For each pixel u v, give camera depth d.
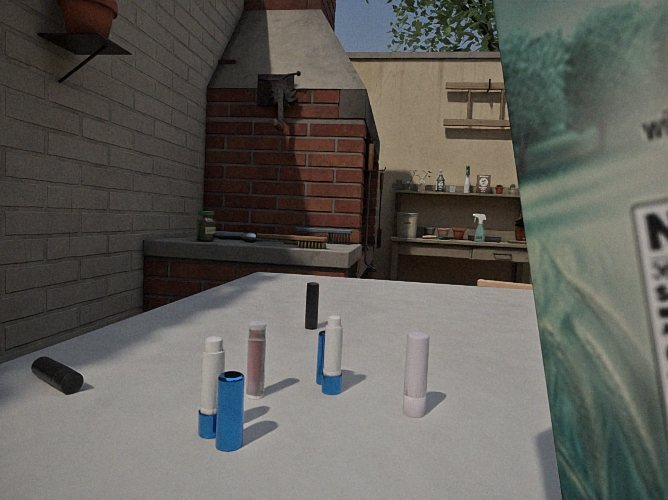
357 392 0.426
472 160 3.904
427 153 3.954
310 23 2.386
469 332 0.683
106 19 1.182
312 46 2.253
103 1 1.154
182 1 1.853
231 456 0.303
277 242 1.882
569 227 0.106
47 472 0.275
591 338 0.102
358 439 0.335
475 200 3.919
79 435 0.321
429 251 3.518
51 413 0.353
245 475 0.282
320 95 2.045
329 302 0.870
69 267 1.301
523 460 0.316
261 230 2.121
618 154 0.098
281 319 0.709
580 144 0.104
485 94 3.857
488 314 0.828
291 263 1.584
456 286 1.176
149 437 0.323
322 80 2.078
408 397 0.378
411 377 0.376
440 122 3.923
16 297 1.125
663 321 0.092
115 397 0.388
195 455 0.302
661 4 0.091
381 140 4.004
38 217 1.179
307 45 2.262
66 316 1.300
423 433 0.349
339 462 0.302
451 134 3.916
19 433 0.320
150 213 1.706
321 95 2.045
